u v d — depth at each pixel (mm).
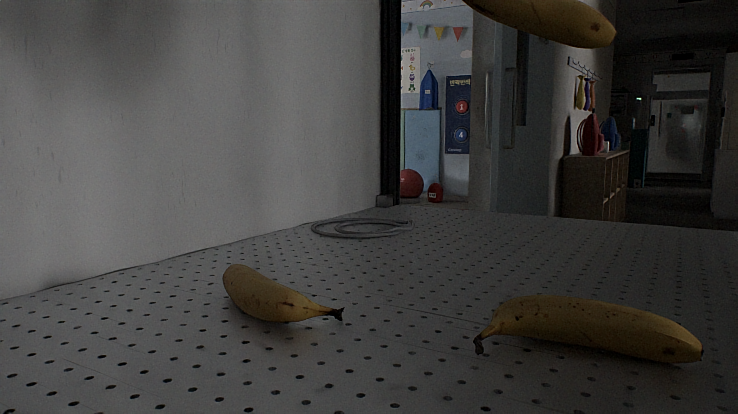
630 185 8463
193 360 390
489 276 613
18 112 531
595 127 3799
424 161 6951
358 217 1030
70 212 584
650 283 587
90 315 486
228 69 772
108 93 618
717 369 375
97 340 428
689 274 621
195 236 745
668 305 511
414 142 6996
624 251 739
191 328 453
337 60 1011
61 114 568
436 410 320
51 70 557
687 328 452
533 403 328
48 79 556
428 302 521
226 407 324
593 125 3792
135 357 395
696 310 497
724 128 5403
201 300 528
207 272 632
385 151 1175
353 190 1090
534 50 2764
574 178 3756
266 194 863
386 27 1137
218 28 749
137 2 635
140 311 496
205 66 736
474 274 622
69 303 519
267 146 859
